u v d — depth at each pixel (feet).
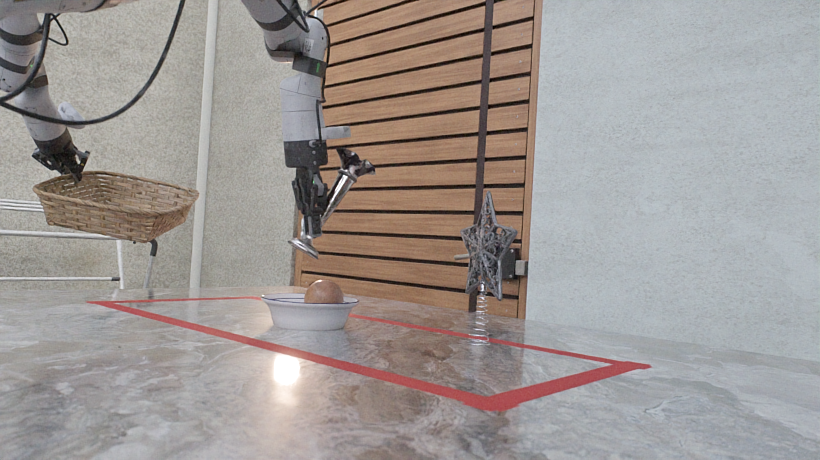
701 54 4.692
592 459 1.603
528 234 5.713
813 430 2.014
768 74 4.376
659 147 4.868
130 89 8.668
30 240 7.807
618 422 1.973
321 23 3.471
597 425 1.924
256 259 8.536
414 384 2.334
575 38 5.416
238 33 9.170
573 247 5.320
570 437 1.782
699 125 4.673
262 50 8.716
